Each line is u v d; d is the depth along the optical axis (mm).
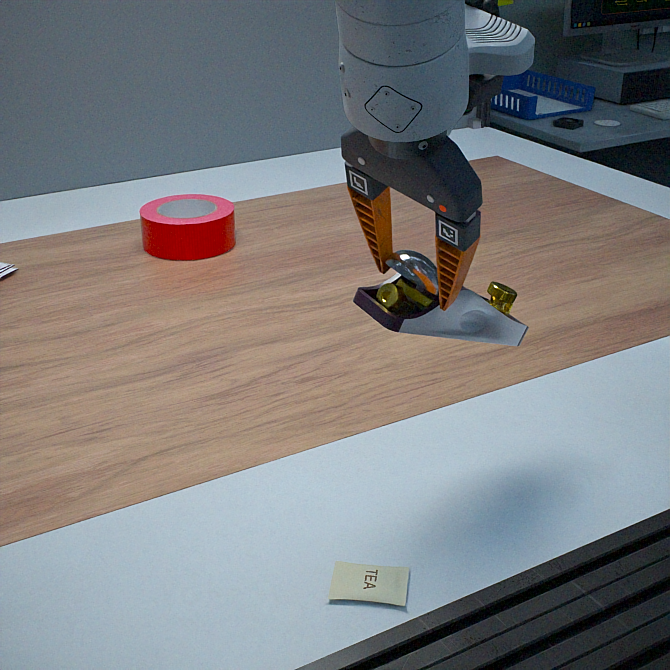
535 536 758
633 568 662
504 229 1387
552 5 2987
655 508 790
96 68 1510
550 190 1550
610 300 1162
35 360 1026
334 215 1444
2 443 880
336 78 1731
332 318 1118
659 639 601
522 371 1001
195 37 1571
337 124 1769
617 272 1241
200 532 764
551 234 1368
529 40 569
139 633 664
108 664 638
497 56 569
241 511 788
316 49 1689
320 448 872
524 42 567
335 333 1083
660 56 2893
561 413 926
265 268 1256
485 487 817
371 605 688
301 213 1452
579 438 886
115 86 1536
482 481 825
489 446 875
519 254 1299
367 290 733
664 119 2613
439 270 671
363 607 686
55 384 979
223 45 1600
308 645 653
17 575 718
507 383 978
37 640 658
